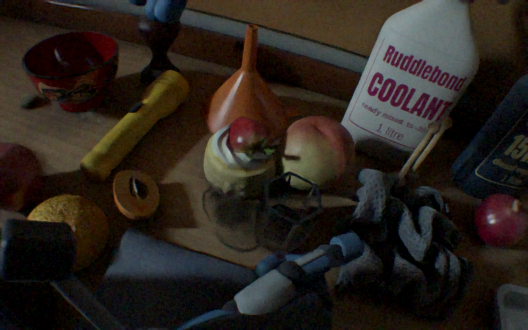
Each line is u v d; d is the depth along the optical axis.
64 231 0.103
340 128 0.305
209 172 0.308
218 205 0.307
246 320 0.144
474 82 0.400
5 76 0.385
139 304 0.223
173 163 0.334
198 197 0.310
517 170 0.332
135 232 0.255
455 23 0.266
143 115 0.331
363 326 0.247
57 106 0.362
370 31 0.395
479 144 0.351
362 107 0.358
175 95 0.364
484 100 0.414
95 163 0.279
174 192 0.309
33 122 0.336
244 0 0.407
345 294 0.265
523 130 0.295
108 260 0.247
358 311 0.256
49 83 0.296
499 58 0.365
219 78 0.462
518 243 0.341
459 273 0.262
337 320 0.248
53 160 0.305
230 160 0.290
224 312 0.149
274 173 0.326
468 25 0.265
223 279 0.243
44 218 0.223
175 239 0.274
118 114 0.371
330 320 0.161
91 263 0.242
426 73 0.298
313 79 0.465
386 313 0.258
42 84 0.297
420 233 0.280
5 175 0.224
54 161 0.304
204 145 0.361
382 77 0.322
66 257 0.097
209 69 0.475
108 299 0.219
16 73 0.394
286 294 0.158
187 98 0.416
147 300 0.227
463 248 0.322
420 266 0.287
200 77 0.456
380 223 0.291
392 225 0.299
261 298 0.153
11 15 0.503
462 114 0.437
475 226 0.329
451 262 0.273
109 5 0.471
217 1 0.417
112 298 0.220
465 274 0.264
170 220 0.286
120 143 0.303
